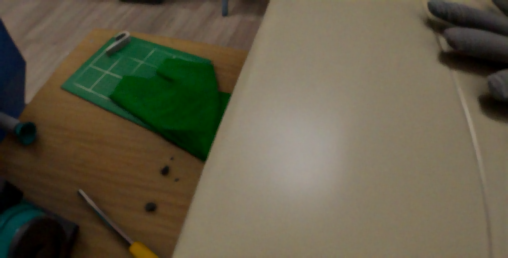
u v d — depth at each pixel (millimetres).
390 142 79
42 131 376
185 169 360
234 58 496
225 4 1956
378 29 116
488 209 67
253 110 83
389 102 89
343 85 92
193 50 504
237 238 60
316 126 81
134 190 336
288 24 111
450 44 102
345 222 64
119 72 456
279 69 94
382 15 125
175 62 474
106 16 2016
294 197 67
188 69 466
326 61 99
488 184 71
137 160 362
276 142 76
